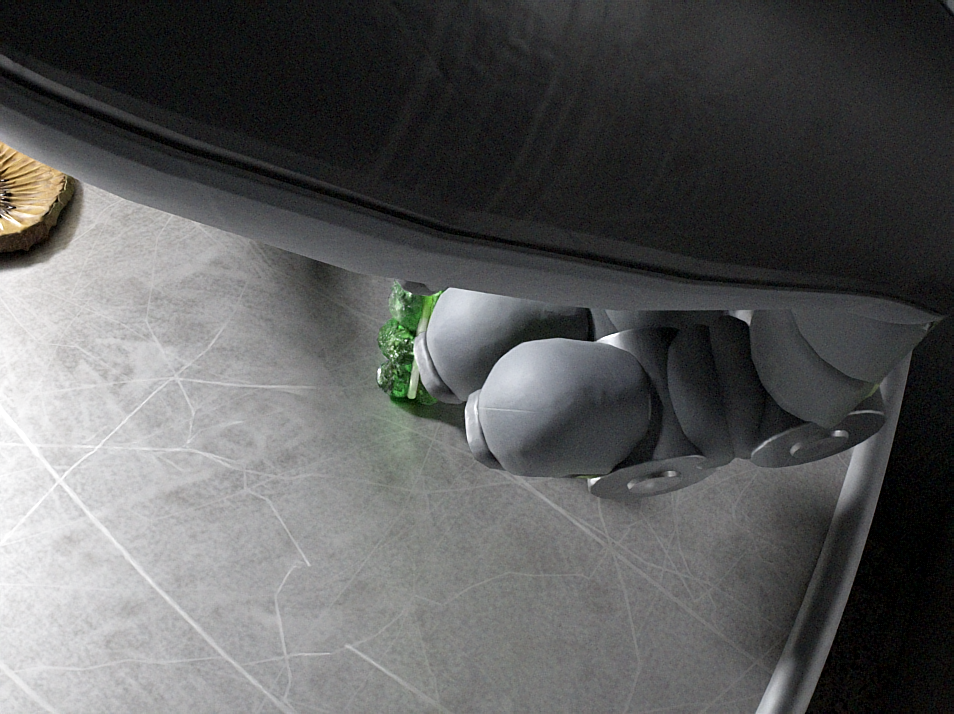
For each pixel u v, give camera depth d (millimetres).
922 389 831
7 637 119
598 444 78
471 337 93
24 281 173
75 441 146
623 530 138
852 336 58
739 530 137
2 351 159
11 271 175
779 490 143
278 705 115
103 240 183
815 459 80
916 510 905
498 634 124
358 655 121
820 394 66
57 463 143
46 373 156
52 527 134
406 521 138
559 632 124
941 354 796
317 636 123
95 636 121
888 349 56
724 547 135
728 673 118
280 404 154
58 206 185
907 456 883
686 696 115
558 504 141
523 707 115
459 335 94
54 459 143
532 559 134
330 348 164
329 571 131
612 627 125
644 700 115
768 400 74
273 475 144
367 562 133
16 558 129
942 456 847
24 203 186
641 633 124
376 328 169
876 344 57
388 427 152
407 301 142
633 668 119
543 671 119
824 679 837
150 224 187
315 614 126
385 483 144
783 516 139
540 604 128
